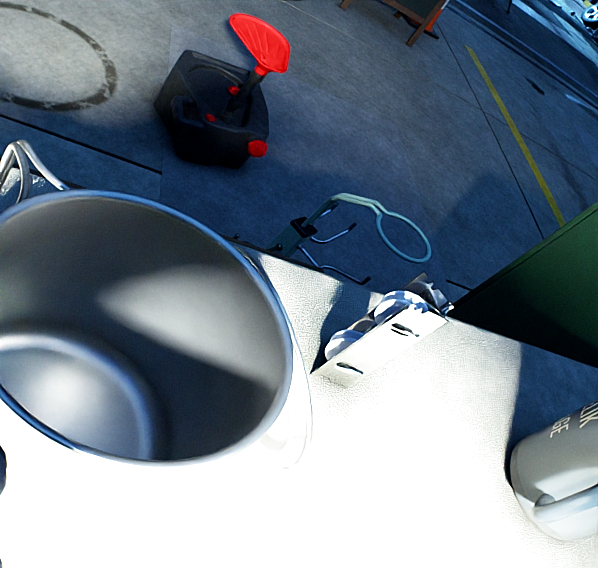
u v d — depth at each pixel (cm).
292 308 36.0
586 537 37.7
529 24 722.5
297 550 26.5
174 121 177.2
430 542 30.8
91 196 19.8
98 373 26.6
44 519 19.2
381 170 256.2
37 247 20.8
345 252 206.6
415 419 35.9
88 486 16.7
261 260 37.1
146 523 23.7
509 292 114.7
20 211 17.8
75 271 23.2
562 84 590.9
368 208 231.8
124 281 24.0
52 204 18.9
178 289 23.6
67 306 25.1
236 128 184.9
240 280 22.0
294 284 37.4
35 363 25.3
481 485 35.4
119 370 27.1
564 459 34.0
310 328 35.8
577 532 34.5
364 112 282.8
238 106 184.8
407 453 33.8
